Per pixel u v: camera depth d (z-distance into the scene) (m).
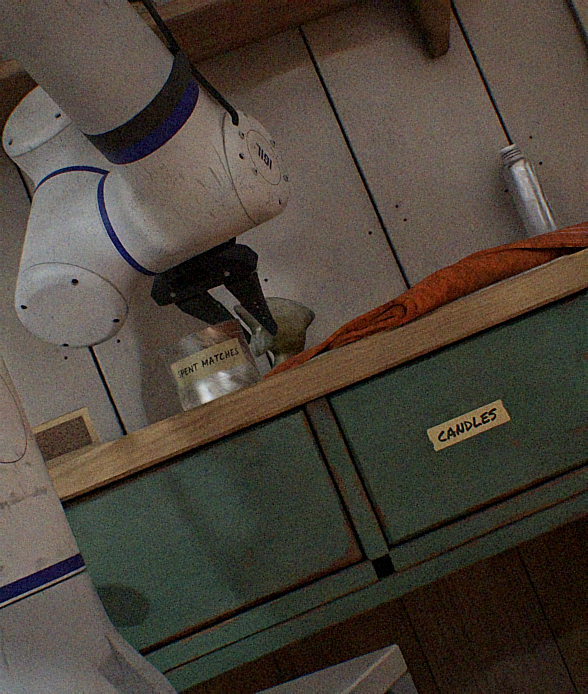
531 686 1.701
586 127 1.801
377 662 0.829
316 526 1.255
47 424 1.263
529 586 1.714
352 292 1.743
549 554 1.721
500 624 1.705
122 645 0.783
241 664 1.235
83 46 1.196
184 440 1.240
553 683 1.704
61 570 0.763
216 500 1.248
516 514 1.276
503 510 1.275
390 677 0.835
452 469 1.274
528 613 1.710
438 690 1.692
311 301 1.737
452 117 1.783
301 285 1.737
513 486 1.279
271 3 1.636
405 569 1.261
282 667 1.671
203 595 1.238
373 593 1.254
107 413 1.695
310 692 0.818
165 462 1.343
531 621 1.709
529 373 1.292
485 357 1.289
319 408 1.267
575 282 1.294
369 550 1.258
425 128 1.777
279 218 1.744
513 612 1.708
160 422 1.241
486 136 1.785
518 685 1.699
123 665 0.772
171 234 1.319
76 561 0.782
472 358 1.288
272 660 1.671
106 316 1.348
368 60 1.779
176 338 1.713
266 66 1.763
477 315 1.281
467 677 1.694
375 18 1.786
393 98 1.777
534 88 1.799
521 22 1.806
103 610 0.794
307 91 1.765
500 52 1.799
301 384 1.256
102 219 1.334
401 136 1.773
